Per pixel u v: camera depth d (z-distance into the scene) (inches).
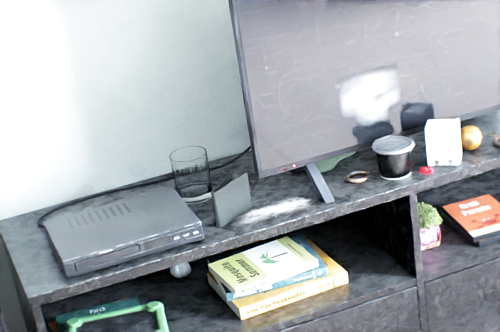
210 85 109.81
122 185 110.16
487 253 107.36
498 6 103.42
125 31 105.03
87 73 105.13
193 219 96.46
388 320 105.70
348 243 113.06
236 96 111.15
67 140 106.66
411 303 105.96
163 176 109.68
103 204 105.87
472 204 114.32
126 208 100.13
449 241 110.51
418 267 104.81
